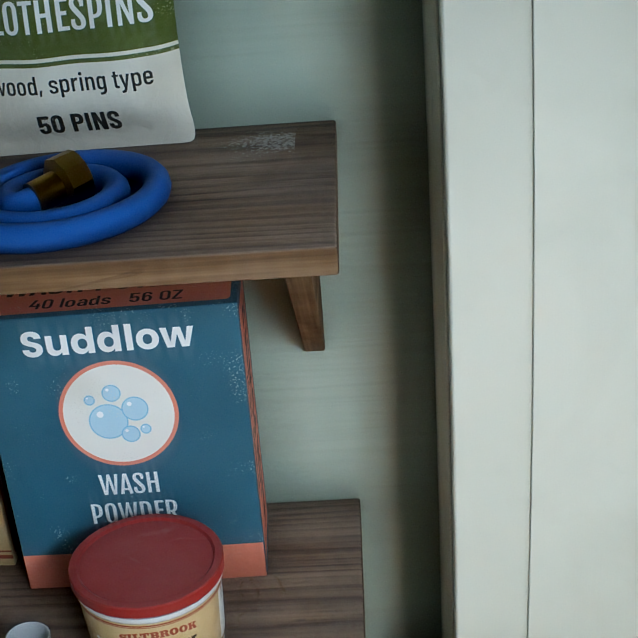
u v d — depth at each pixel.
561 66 0.789
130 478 0.982
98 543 0.951
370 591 1.171
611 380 0.889
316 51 0.948
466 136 0.813
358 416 1.088
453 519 0.948
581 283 0.855
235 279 0.756
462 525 0.946
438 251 0.919
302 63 0.953
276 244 0.756
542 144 0.812
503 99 0.802
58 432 0.962
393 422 1.090
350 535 1.072
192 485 0.987
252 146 0.924
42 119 0.922
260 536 1.010
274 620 0.977
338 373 1.069
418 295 1.037
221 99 0.965
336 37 0.944
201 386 0.949
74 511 0.995
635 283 0.855
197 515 1.000
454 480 0.929
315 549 1.057
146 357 0.936
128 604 0.879
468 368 0.887
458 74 0.795
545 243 0.843
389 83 0.959
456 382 0.892
